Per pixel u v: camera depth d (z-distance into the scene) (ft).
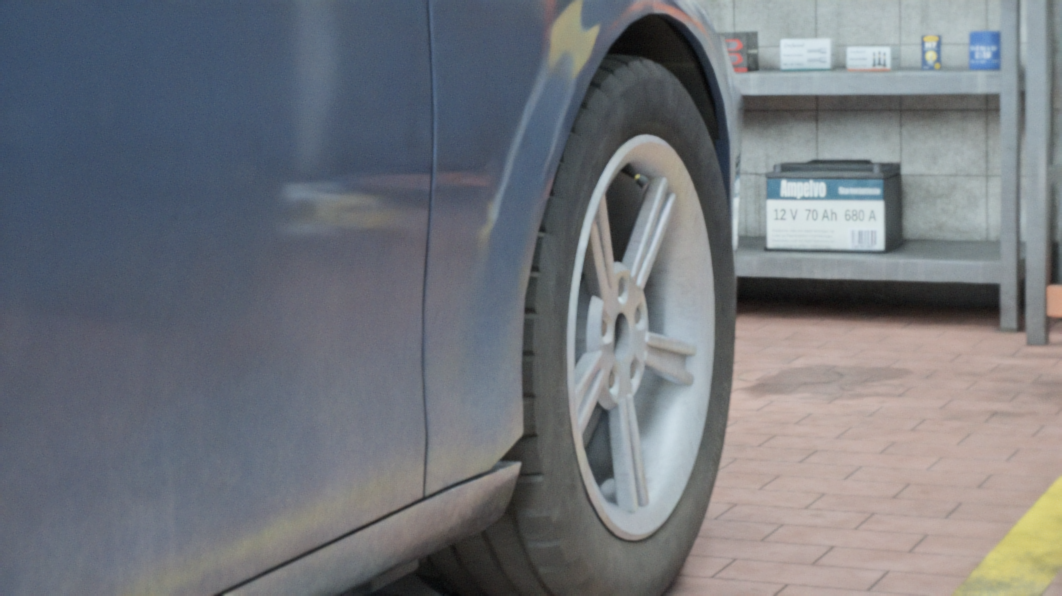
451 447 6.941
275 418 5.952
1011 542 9.528
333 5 6.062
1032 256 14.754
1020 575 8.983
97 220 5.086
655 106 8.376
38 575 4.996
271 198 5.798
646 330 8.692
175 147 5.362
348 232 6.213
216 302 5.615
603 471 8.829
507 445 7.257
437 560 8.009
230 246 5.639
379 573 6.760
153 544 5.419
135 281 5.261
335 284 6.186
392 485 6.594
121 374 5.263
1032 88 14.611
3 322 4.808
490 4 6.983
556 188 7.614
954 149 16.701
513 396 7.254
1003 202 15.306
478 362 7.079
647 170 8.593
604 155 7.936
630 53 9.040
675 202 8.771
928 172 16.804
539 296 7.502
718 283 9.139
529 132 7.248
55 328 4.989
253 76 5.682
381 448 6.501
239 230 5.670
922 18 16.672
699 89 9.147
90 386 5.150
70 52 4.963
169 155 5.340
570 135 7.735
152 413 5.401
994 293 16.716
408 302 6.624
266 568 5.954
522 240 7.244
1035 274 14.761
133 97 5.191
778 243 16.335
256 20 5.694
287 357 5.986
